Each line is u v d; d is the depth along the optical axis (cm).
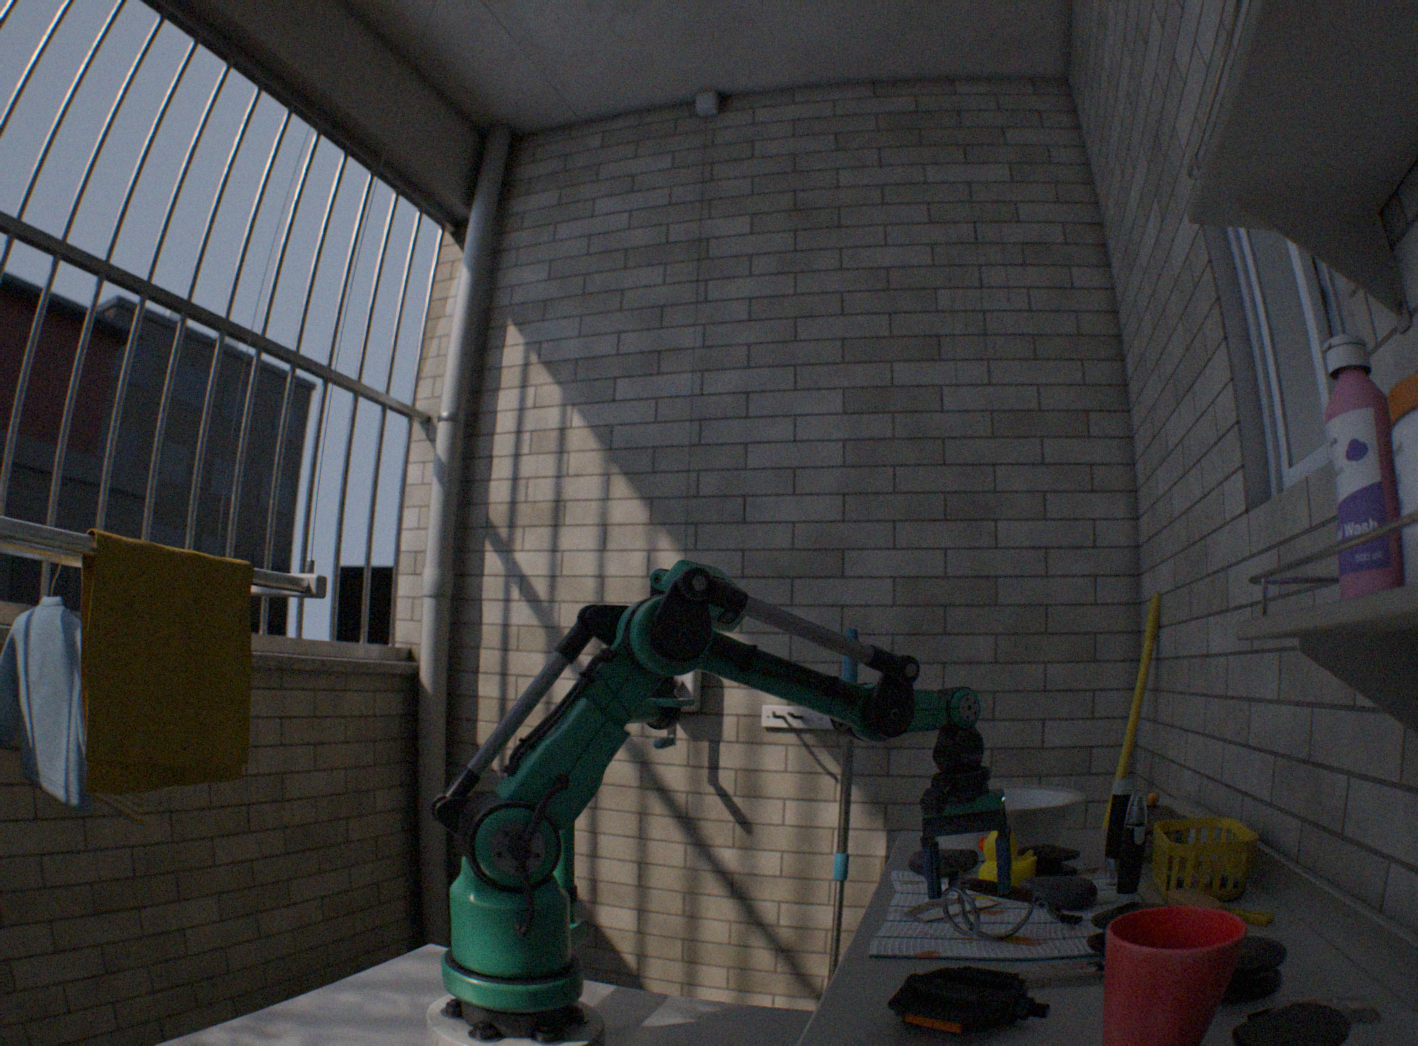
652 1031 65.7
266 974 145.2
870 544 191.7
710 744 195.4
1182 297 121.1
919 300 196.2
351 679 189.3
